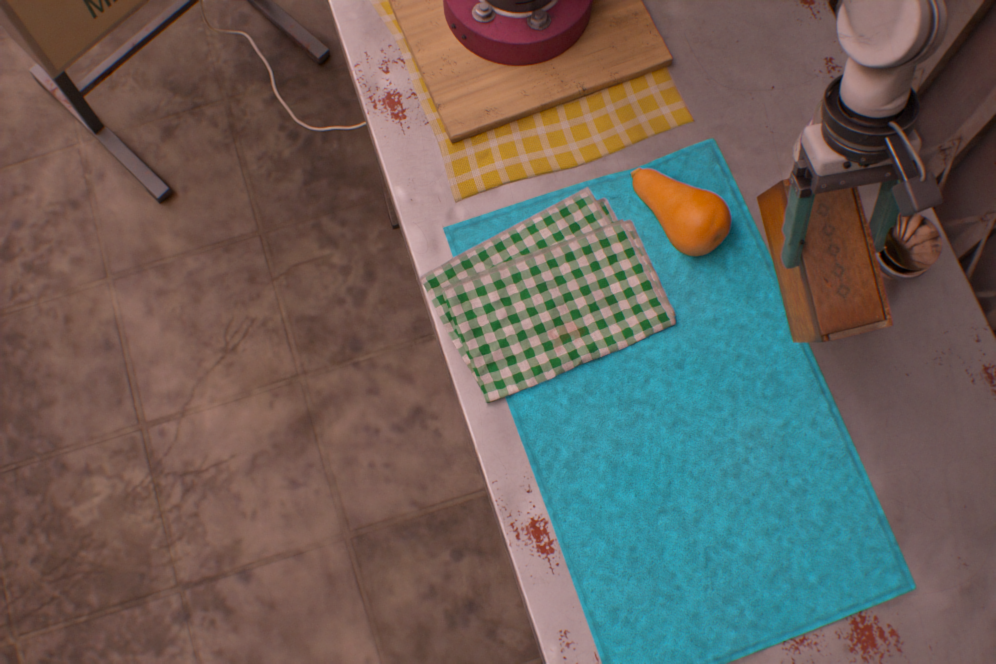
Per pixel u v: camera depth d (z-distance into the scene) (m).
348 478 1.763
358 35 1.151
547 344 1.029
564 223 1.071
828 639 0.947
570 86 1.108
